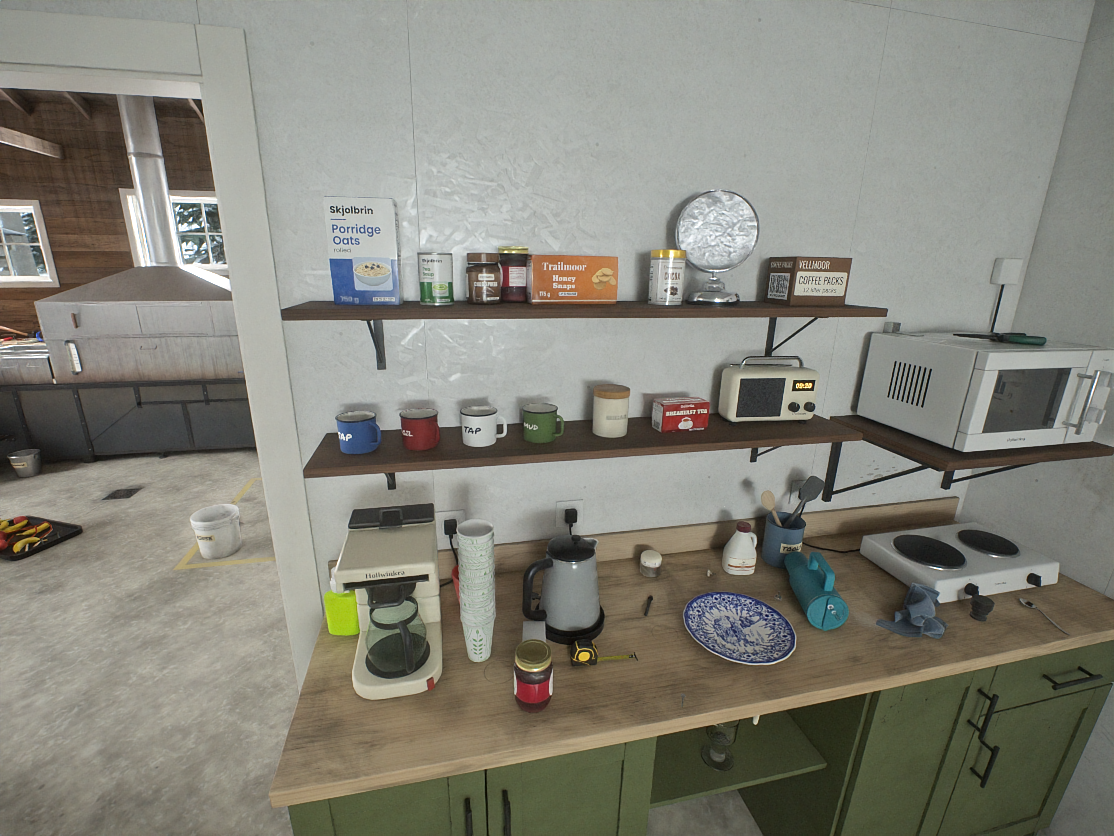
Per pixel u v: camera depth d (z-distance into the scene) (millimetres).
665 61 1207
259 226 1113
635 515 1564
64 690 2134
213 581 2904
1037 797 1507
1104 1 1383
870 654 1195
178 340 4470
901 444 1363
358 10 1048
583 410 1424
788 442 1305
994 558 1468
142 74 1000
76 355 4313
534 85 1162
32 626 2505
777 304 1317
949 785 1357
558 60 1157
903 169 1424
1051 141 1504
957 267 1561
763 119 1298
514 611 1331
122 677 2212
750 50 1242
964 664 1177
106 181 5861
